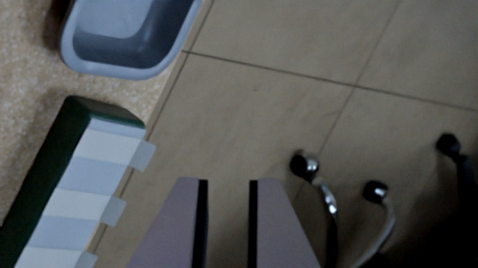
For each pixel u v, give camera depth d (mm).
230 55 2056
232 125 2180
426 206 3013
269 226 220
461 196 2889
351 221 2753
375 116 2555
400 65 2510
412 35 2476
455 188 3082
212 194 2261
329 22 2223
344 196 2658
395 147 2705
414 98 2642
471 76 2784
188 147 2119
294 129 2345
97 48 630
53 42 614
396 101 2586
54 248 669
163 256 213
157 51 657
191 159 2146
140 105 694
